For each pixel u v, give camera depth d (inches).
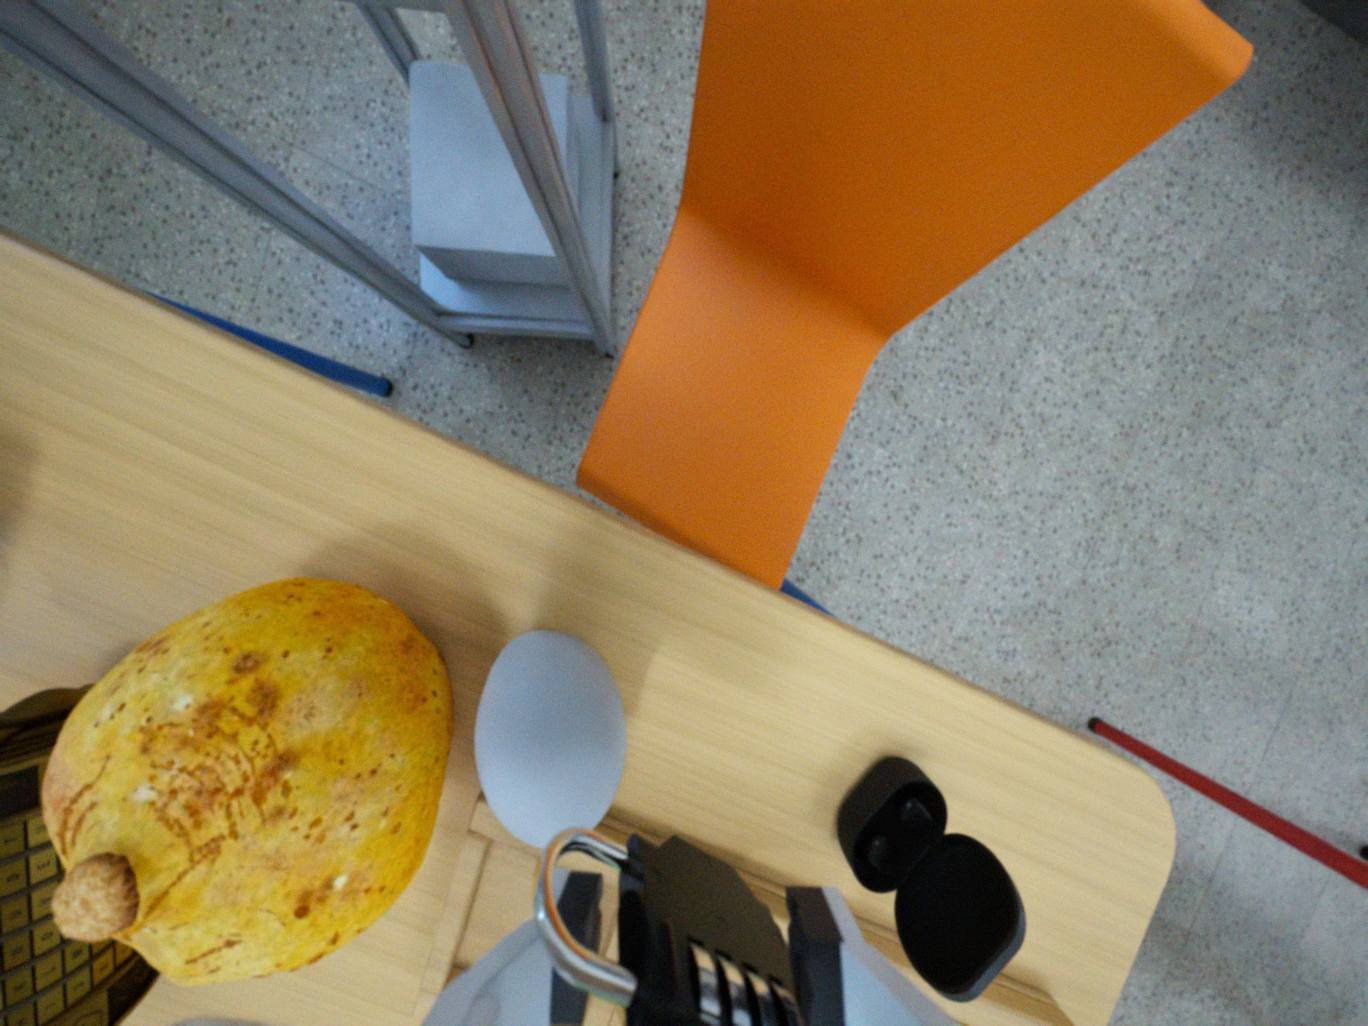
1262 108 35.09
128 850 3.50
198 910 3.82
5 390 6.30
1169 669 38.72
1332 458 37.92
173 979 4.07
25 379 6.30
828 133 11.81
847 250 14.95
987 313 35.18
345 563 6.77
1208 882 40.77
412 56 24.11
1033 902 7.95
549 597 6.99
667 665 7.19
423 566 6.84
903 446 35.70
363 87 31.30
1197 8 7.18
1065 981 8.13
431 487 6.75
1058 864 7.91
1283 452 37.62
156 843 3.60
